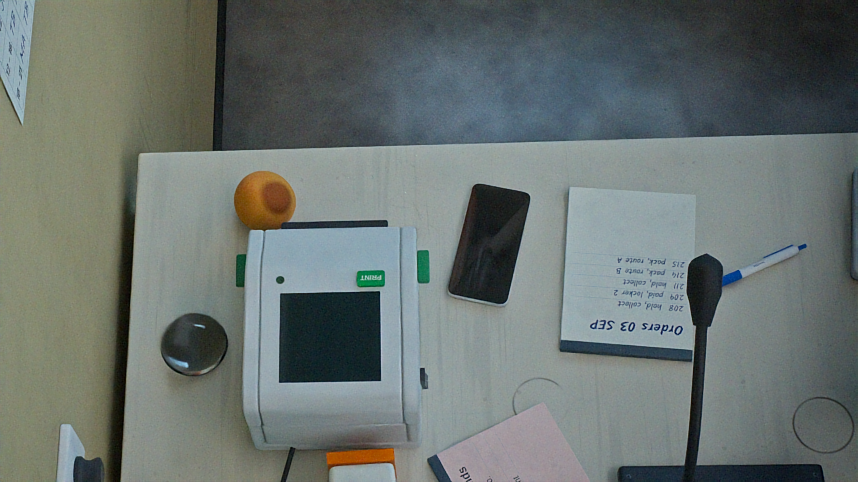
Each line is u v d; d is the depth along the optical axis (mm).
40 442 1744
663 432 2015
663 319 2065
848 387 2016
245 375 1935
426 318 2104
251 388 1928
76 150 1957
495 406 2048
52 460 1796
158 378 2104
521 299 2103
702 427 2013
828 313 2057
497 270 2112
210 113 3140
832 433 1995
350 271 1977
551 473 2000
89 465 1840
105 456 2078
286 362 1936
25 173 1711
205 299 2143
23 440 1674
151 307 2146
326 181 2197
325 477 2031
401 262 1980
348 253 1998
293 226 2088
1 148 1619
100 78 2110
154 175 2224
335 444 2020
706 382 2035
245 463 2048
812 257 2089
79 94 1982
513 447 2018
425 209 2167
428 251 2016
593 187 2157
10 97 1651
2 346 1603
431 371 2074
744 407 2018
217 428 2070
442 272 2128
